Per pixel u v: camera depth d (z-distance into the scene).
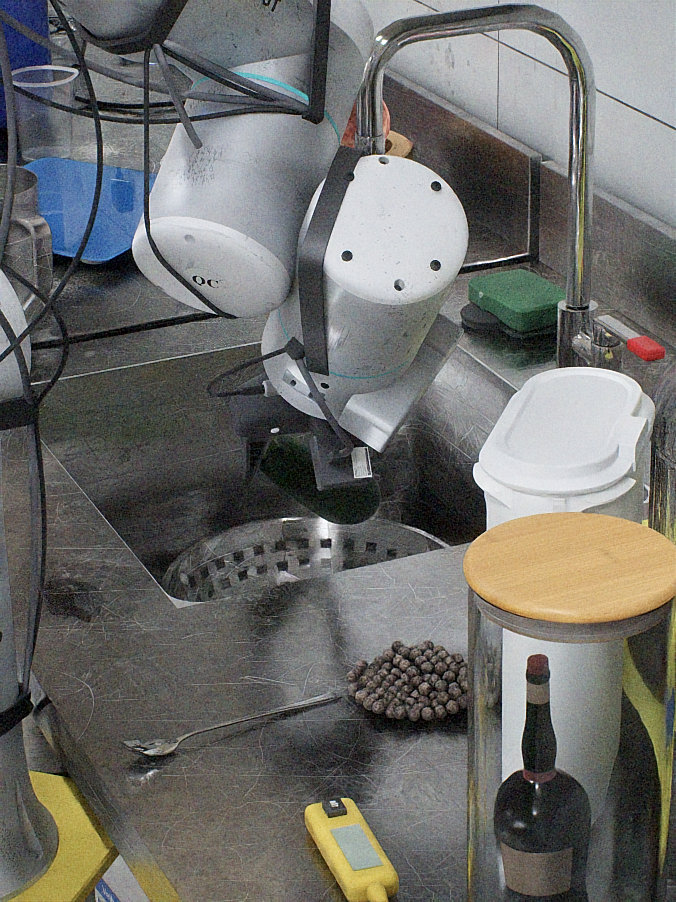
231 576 2.060
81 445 2.076
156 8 1.373
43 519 1.508
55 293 1.346
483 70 2.385
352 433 1.526
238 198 1.393
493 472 1.302
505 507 1.304
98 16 1.380
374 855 1.347
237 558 2.189
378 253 1.378
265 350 1.535
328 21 1.451
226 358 2.103
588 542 1.118
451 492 2.169
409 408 1.507
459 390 2.110
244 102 1.414
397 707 1.503
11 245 2.107
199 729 1.496
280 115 1.421
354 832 1.369
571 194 1.923
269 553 2.078
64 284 1.342
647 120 2.105
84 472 2.088
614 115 2.157
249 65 1.433
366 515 1.857
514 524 1.137
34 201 2.118
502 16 1.826
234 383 2.117
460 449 2.132
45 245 2.077
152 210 1.408
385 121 2.385
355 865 1.338
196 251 1.395
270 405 1.595
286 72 1.432
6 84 1.275
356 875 1.330
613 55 2.139
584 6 2.171
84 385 2.055
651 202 2.125
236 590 2.063
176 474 2.128
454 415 2.130
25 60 2.665
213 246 1.387
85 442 2.077
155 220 1.399
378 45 1.795
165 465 2.119
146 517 2.132
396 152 2.396
